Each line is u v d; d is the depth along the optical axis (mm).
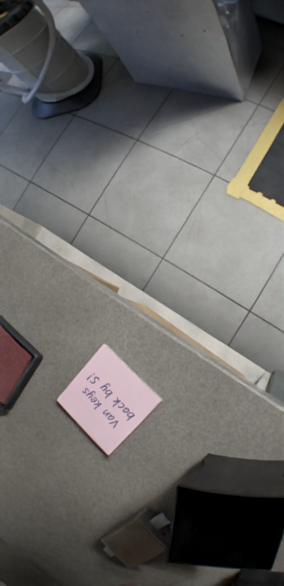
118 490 359
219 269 1273
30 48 1174
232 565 222
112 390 368
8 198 1581
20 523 387
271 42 1320
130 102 1467
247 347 1213
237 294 1245
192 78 1297
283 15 1194
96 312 391
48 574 368
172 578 327
